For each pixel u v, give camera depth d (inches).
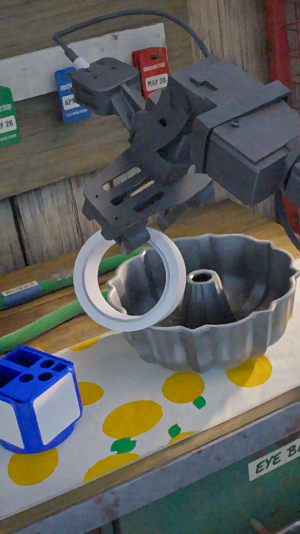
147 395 39.96
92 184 25.07
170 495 36.97
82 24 26.49
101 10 50.66
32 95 49.90
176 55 54.41
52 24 49.47
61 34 26.74
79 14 50.06
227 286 46.90
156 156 25.06
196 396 39.36
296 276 40.95
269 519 41.22
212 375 40.77
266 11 56.73
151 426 37.73
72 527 33.95
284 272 43.62
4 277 54.23
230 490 38.86
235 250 46.30
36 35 49.24
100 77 25.67
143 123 23.75
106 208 24.76
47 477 35.36
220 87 21.43
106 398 40.21
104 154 54.53
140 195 25.27
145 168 25.82
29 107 50.75
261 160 19.70
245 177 19.98
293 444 39.84
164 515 37.28
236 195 20.80
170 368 40.30
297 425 38.52
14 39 48.66
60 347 45.21
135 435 37.25
